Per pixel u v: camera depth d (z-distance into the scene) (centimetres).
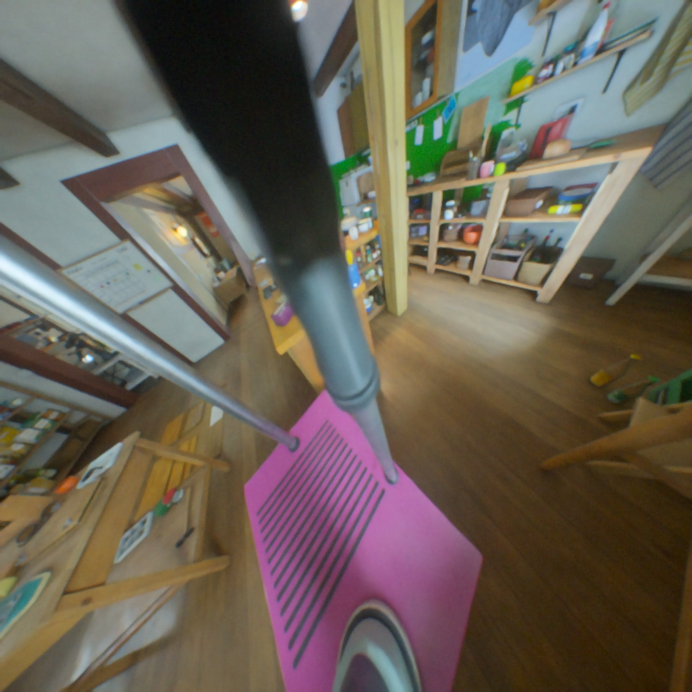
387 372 148.5
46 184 145.8
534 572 62.8
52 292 19.6
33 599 45.6
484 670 53.9
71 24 85.2
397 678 24.3
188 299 243.5
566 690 48.0
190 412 196.8
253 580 86.4
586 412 88.1
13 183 134.7
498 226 183.6
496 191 133.2
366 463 55.7
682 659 29.5
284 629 37.7
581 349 109.1
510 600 60.7
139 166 171.6
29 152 135.1
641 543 59.1
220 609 82.8
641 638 49.1
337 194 5.2
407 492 47.5
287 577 43.4
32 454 166.0
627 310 115.5
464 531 75.6
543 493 75.0
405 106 175.4
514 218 132.9
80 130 121.7
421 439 106.3
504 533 71.4
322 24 150.6
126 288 201.2
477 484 84.4
